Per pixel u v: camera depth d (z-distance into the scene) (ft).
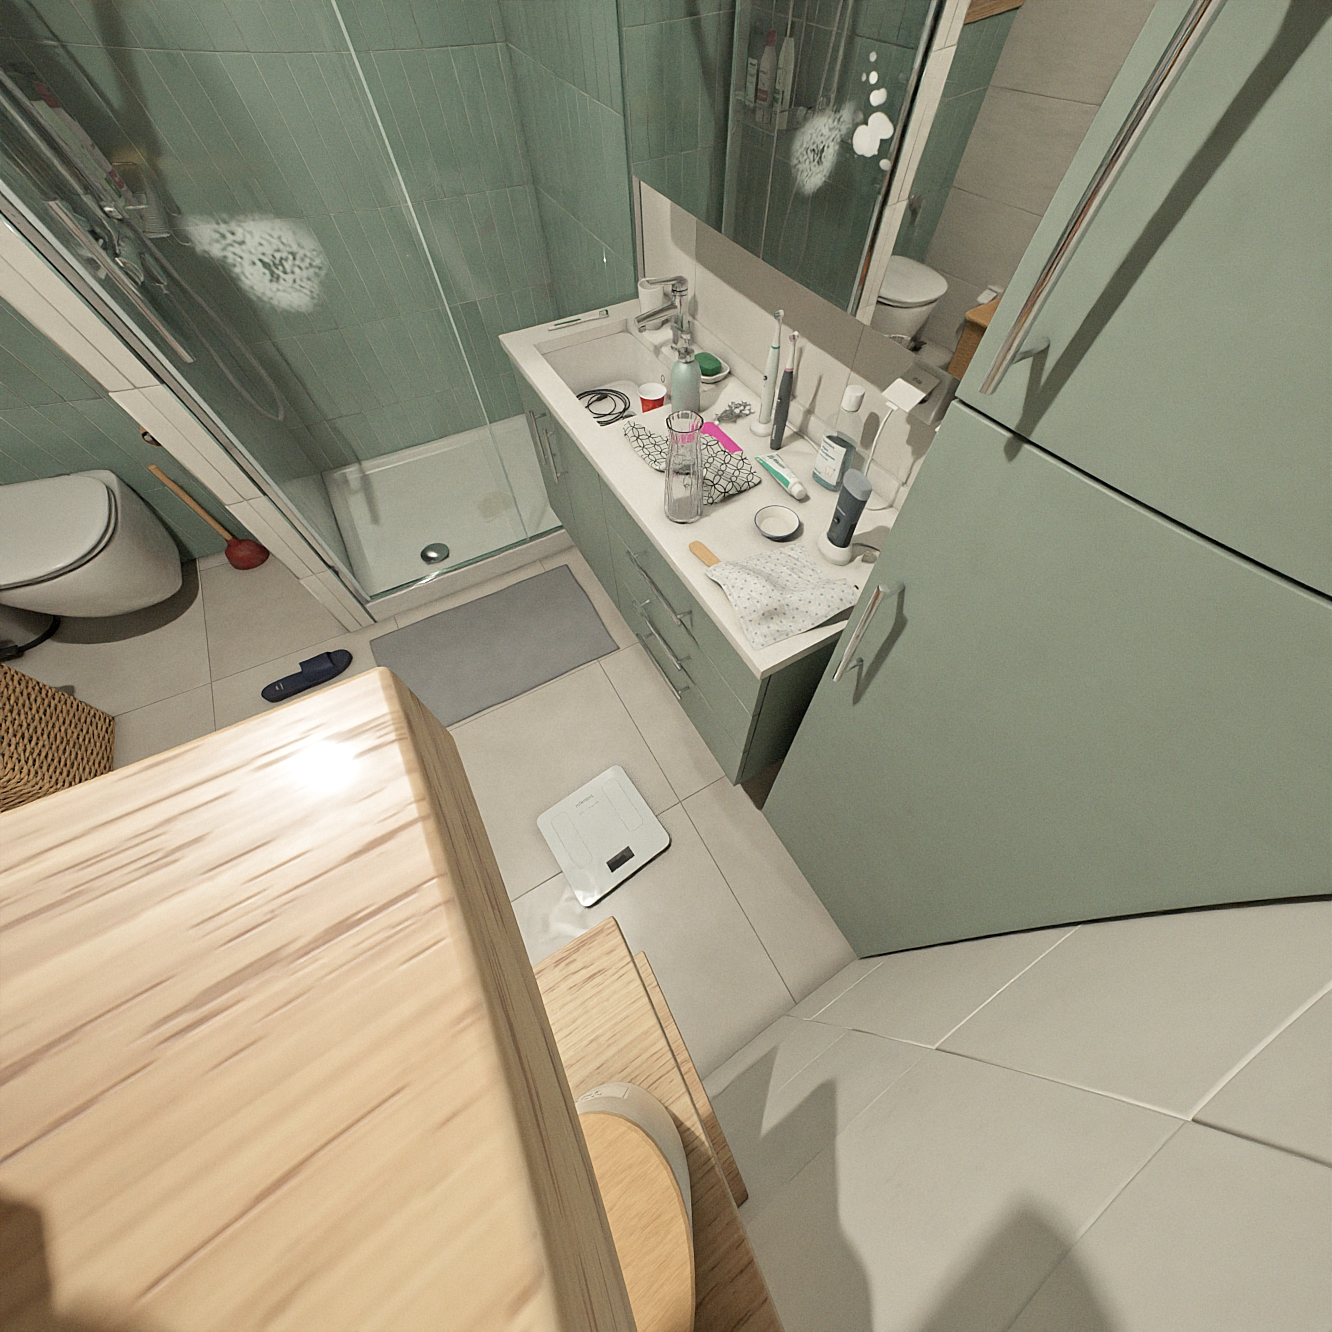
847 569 3.184
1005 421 1.378
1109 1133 1.007
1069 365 1.215
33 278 3.539
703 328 4.595
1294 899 1.373
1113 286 1.107
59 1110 0.172
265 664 6.203
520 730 5.666
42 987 0.189
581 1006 1.040
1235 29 0.914
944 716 2.052
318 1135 0.165
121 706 5.919
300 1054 0.175
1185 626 1.238
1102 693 1.465
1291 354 0.964
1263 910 1.395
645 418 4.130
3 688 4.903
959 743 2.045
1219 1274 0.733
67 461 5.960
